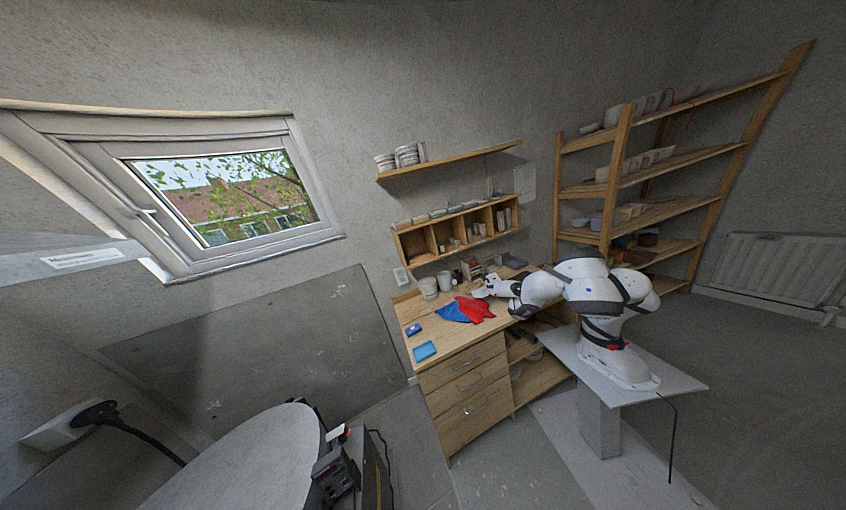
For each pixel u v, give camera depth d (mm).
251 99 857
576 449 1119
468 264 1307
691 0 1470
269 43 839
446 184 1244
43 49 733
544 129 1379
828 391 1277
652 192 1922
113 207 872
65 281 861
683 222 1836
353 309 1231
